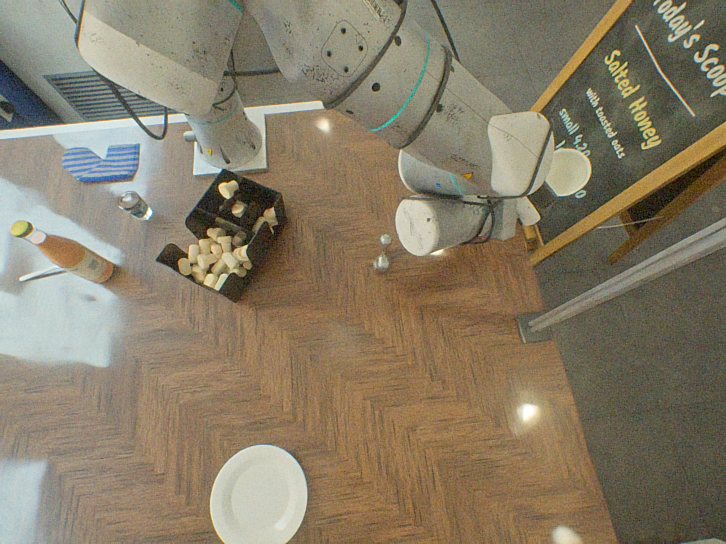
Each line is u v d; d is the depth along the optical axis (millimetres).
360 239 796
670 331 1455
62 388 687
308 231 803
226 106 719
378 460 644
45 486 630
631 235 1367
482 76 1936
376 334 722
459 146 385
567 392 684
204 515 615
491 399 679
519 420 667
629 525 1224
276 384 689
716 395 1370
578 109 1134
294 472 624
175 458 645
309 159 870
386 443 653
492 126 385
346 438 656
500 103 399
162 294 752
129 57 251
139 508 618
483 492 626
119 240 795
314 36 274
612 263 1539
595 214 1096
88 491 627
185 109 289
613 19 996
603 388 1379
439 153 391
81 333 724
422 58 317
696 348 1431
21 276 766
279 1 269
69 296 751
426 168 514
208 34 266
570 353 1425
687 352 1426
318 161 868
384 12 288
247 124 807
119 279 764
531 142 414
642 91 944
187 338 720
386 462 643
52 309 741
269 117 915
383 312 738
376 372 697
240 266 771
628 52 971
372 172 857
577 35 2044
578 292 1513
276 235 784
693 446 1309
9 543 601
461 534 605
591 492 626
